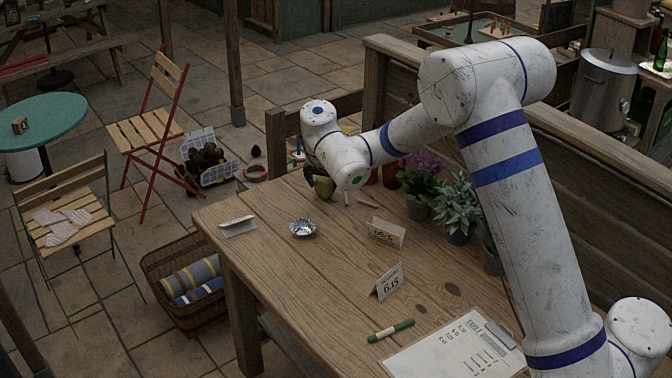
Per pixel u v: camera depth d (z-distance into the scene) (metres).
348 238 1.545
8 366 1.534
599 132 1.283
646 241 1.245
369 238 1.546
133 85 4.351
